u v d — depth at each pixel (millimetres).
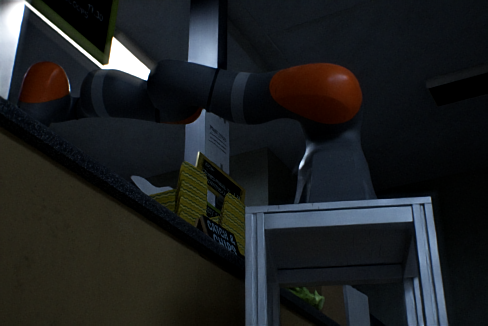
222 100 1842
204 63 3717
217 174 3364
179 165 5895
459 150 5949
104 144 5587
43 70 2020
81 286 1317
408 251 1600
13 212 1203
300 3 4345
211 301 1732
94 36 2904
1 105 1194
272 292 1774
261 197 5451
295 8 4385
